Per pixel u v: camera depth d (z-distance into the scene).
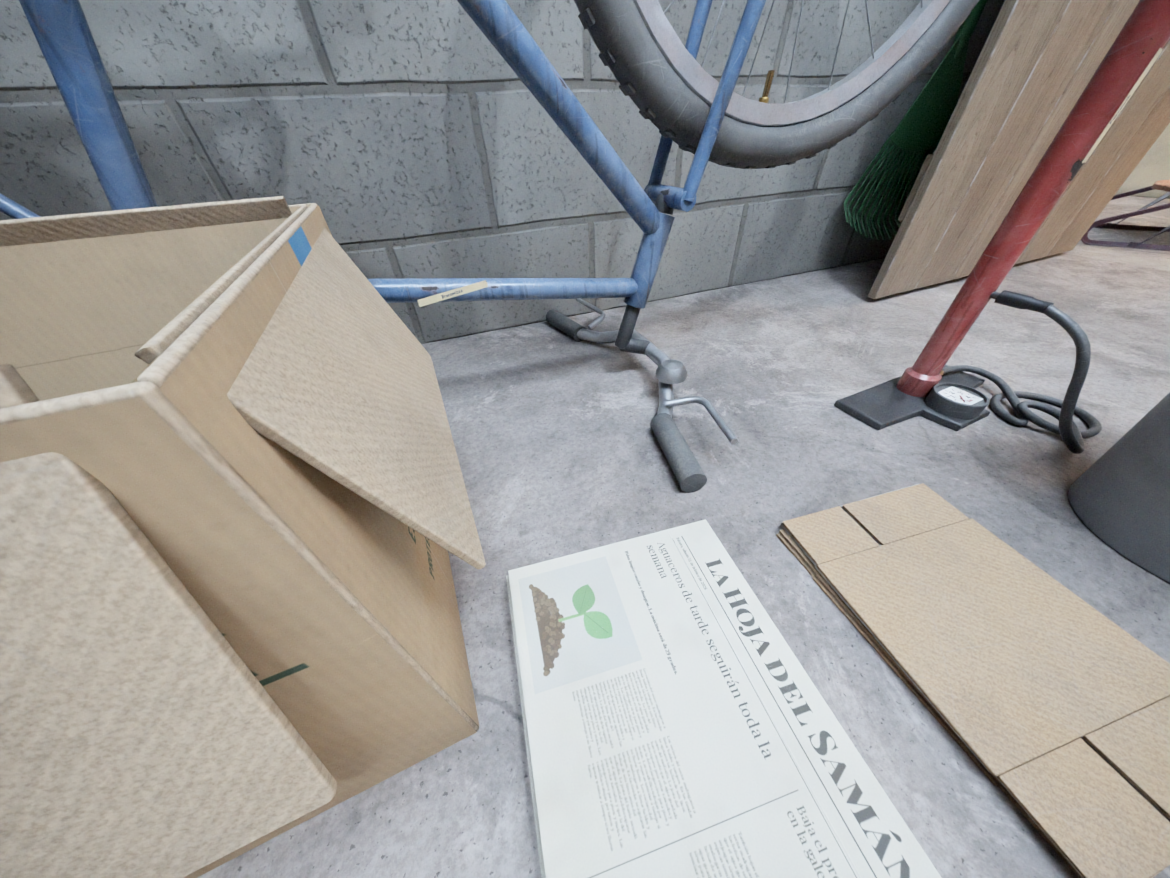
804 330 0.762
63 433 0.073
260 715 0.106
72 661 0.085
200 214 0.270
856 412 0.529
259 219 0.286
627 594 0.310
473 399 0.613
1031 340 0.690
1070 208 0.934
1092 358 0.632
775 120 0.472
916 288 0.881
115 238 0.262
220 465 0.089
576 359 0.706
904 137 0.870
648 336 0.770
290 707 0.157
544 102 0.383
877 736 0.259
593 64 0.612
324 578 0.123
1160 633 0.302
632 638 0.283
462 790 0.246
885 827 0.202
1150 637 0.300
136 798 0.100
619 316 0.859
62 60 0.268
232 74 0.488
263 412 0.107
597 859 0.198
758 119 0.464
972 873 0.211
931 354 0.515
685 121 0.428
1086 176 0.879
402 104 0.561
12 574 0.077
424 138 0.593
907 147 0.889
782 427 0.524
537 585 0.320
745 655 0.271
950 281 0.947
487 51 0.560
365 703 0.181
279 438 0.110
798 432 0.514
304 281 0.192
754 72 0.703
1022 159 0.758
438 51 0.542
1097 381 0.579
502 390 0.631
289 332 0.148
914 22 0.464
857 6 0.698
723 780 0.220
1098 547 0.363
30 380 0.287
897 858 0.194
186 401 0.083
